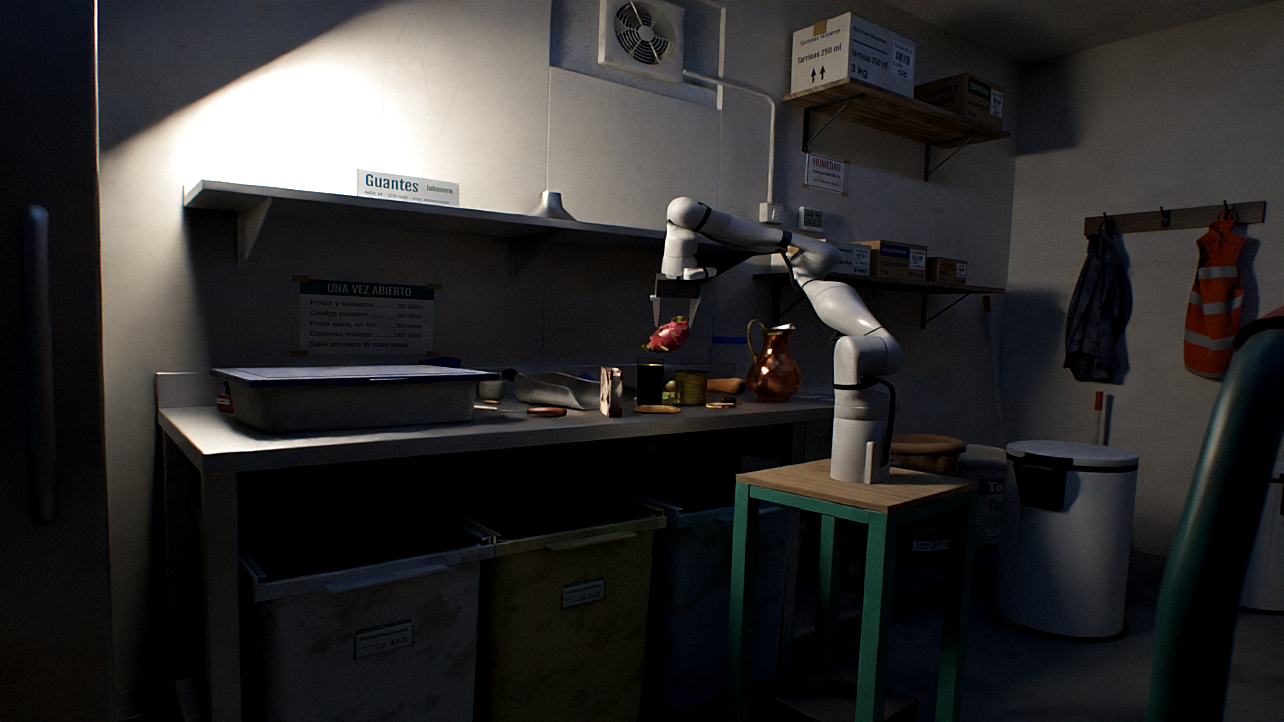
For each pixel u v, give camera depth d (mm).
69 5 746
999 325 3408
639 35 2072
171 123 1437
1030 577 2169
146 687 1495
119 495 1440
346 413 1210
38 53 735
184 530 1451
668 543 1491
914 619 2262
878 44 2326
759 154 2397
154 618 1493
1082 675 1904
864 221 2749
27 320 709
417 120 1725
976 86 2682
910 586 2298
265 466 1023
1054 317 3255
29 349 712
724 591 1561
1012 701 1762
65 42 747
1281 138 2625
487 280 1869
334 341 1657
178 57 1433
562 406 1608
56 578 783
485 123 1827
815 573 2256
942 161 3020
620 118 2064
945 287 2626
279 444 1057
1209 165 2795
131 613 1469
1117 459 2070
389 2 1662
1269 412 292
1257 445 289
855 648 2047
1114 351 2974
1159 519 2957
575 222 1705
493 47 1821
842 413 1307
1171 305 2906
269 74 1531
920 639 2114
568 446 2058
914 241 2950
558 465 2044
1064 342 3225
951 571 1339
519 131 1884
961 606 1328
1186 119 2848
